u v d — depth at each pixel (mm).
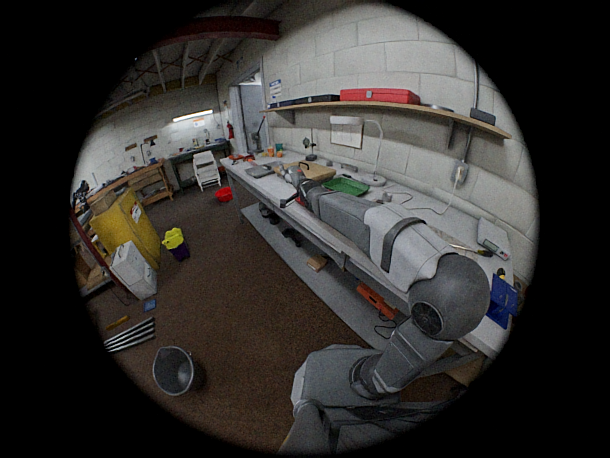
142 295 1120
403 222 179
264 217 1904
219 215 2368
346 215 260
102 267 857
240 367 830
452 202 707
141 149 2388
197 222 2239
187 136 3035
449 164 649
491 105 330
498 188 465
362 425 135
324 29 723
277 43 1091
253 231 2026
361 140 1019
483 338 207
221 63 2135
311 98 909
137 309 1043
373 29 527
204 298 1259
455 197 684
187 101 2627
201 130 3179
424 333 135
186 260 1623
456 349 299
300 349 953
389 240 174
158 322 997
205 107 2959
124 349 663
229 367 820
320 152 1390
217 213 2419
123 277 936
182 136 2958
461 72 360
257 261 1627
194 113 2691
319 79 1023
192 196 3029
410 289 159
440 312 108
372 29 530
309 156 1323
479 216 595
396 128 800
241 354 907
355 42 659
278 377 793
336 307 1019
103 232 913
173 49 1021
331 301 1058
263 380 771
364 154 1059
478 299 90
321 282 1189
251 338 1010
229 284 1396
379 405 274
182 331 983
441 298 111
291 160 1382
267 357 903
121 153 2131
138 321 947
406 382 176
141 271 1111
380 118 846
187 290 1310
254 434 450
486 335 208
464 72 348
